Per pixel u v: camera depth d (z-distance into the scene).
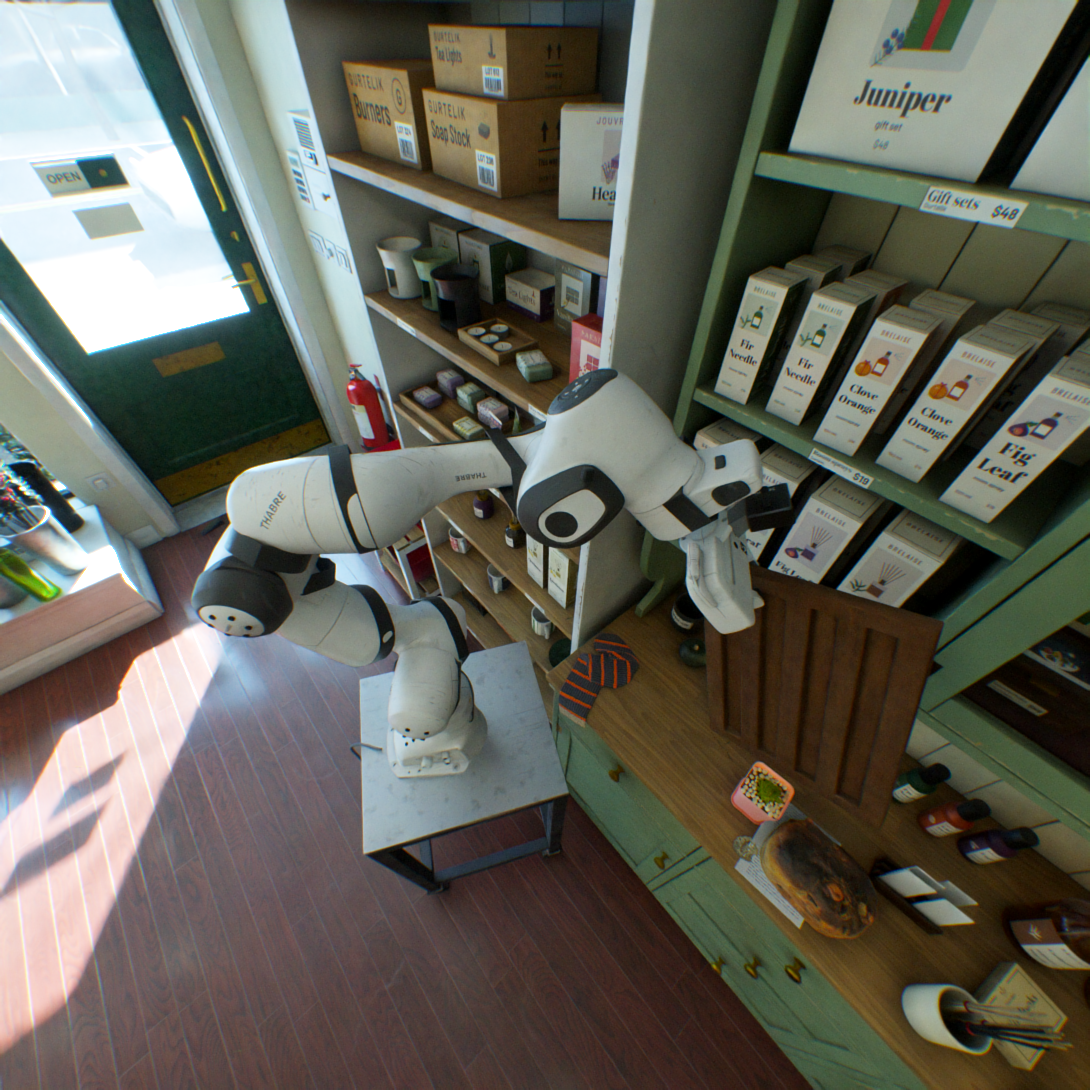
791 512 0.451
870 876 0.854
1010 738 0.600
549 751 1.047
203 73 1.709
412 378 1.397
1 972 1.410
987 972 0.778
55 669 2.054
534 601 1.325
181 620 2.221
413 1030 1.335
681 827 0.997
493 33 0.633
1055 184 0.375
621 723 1.046
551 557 1.208
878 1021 0.739
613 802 1.319
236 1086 1.264
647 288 0.610
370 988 1.392
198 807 1.703
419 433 1.531
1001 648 0.554
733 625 0.466
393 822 0.954
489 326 1.032
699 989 1.395
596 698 1.083
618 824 1.395
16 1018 1.346
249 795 1.730
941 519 0.537
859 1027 0.825
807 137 0.475
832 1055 0.990
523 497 0.465
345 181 1.014
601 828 1.554
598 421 0.407
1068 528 0.454
